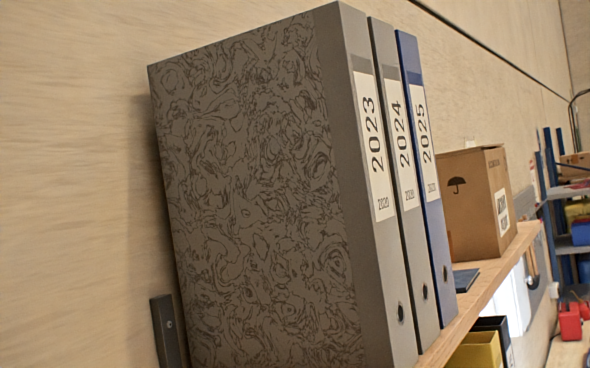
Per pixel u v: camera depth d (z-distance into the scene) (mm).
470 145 2264
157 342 661
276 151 602
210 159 641
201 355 666
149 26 727
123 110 669
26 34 569
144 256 667
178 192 665
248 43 609
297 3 1102
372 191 568
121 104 667
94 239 607
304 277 597
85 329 582
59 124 588
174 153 664
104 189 628
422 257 678
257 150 613
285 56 590
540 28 5929
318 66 574
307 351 602
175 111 659
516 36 4055
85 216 601
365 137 571
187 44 790
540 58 5467
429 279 689
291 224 600
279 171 602
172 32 765
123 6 692
